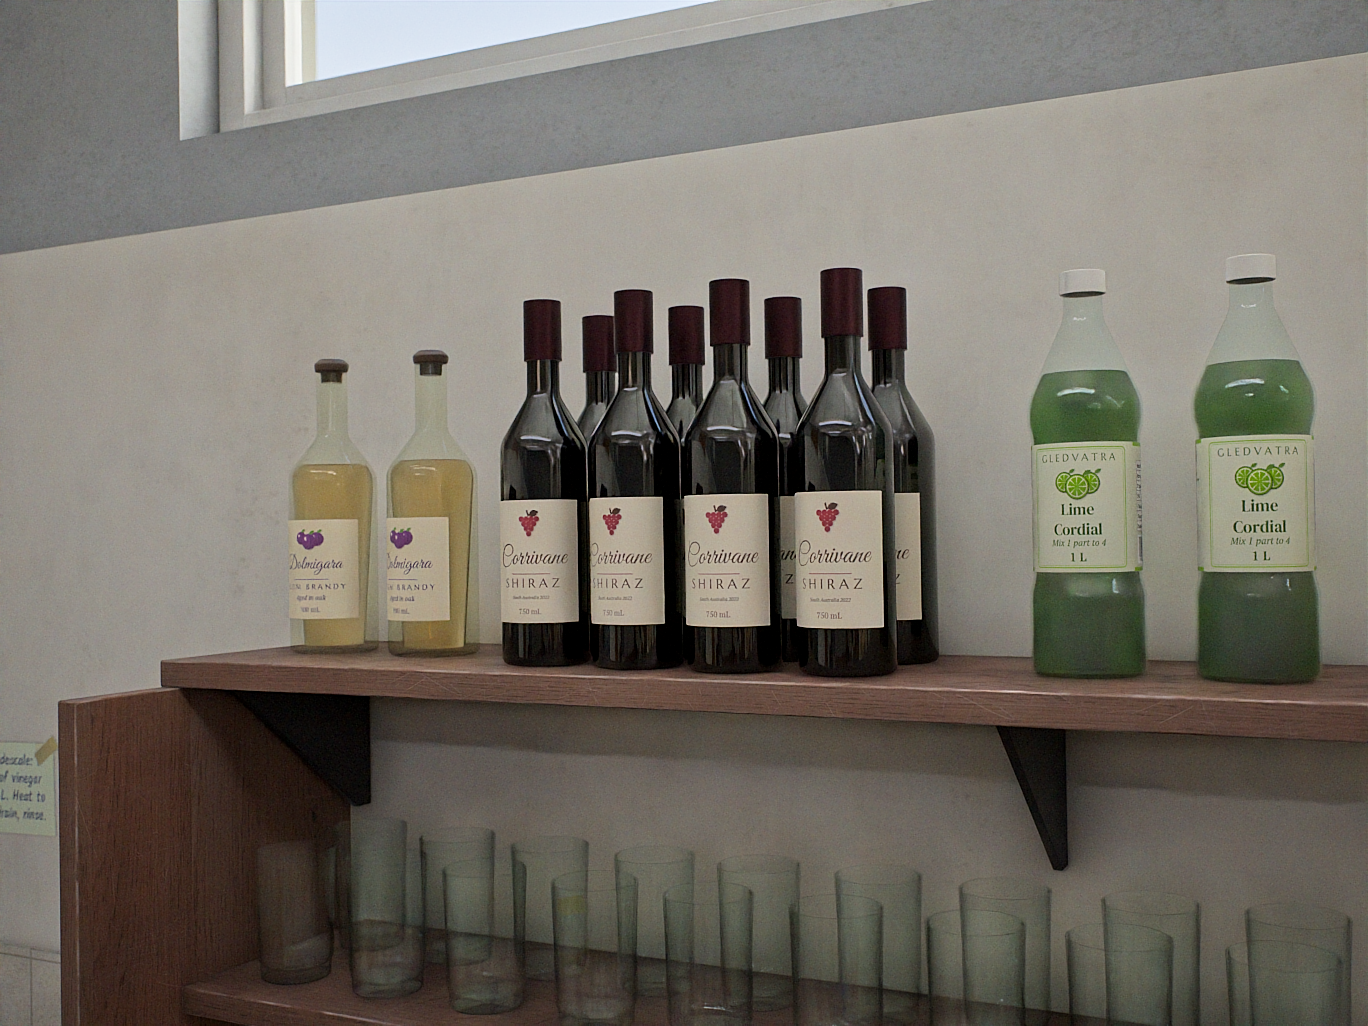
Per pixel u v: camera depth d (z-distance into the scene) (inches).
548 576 45.70
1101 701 36.32
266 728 54.50
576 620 46.11
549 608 45.69
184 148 64.07
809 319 50.58
